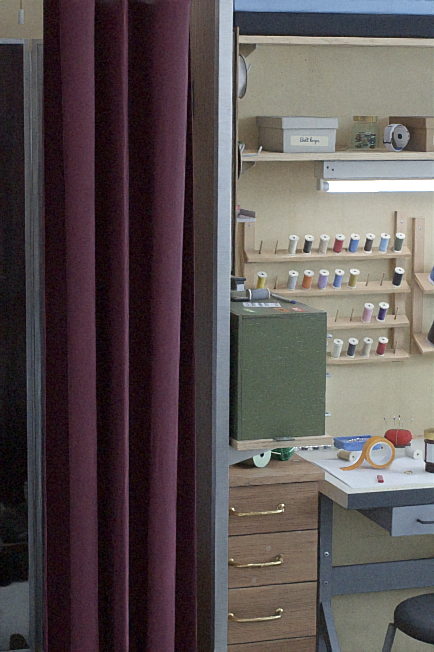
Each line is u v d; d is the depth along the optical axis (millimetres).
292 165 4378
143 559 3525
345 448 4359
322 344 3508
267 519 3961
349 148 4421
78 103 3234
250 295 3663
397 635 4680
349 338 4501
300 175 4389
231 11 3354
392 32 4152
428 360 4584
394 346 4524
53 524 3440
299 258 4364
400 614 3918
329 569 4339
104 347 3423
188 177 3398
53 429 3410
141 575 3534
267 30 4058
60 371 3400
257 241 4379
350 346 4437
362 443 4374
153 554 3445
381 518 4052
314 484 3985
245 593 3971
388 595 4652
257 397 3480
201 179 3520
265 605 3992
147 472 3486
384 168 4240
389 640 3965
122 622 3423
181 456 3499
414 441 4500
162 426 3403
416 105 4462
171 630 3482
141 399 3475
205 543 3595
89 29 3221
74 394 3333
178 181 3328
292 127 4105
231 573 3952
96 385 3458
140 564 3531
